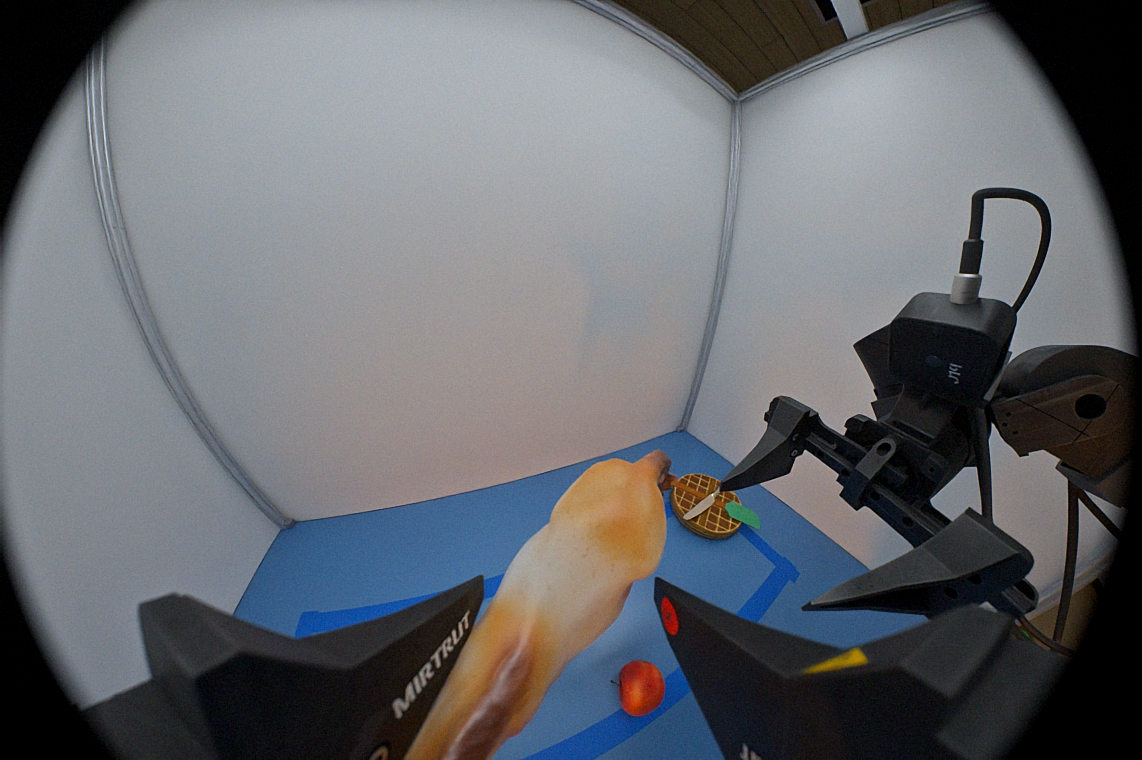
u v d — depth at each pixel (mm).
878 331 87
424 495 453
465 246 294
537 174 281
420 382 353
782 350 412
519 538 399
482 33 147
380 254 251
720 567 322
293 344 239
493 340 376
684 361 605
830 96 152
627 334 483
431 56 146
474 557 355
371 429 347
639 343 508
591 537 69
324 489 345
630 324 475
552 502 483
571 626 55
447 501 466
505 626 53
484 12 128
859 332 261
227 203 122
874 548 229
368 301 269
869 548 238
